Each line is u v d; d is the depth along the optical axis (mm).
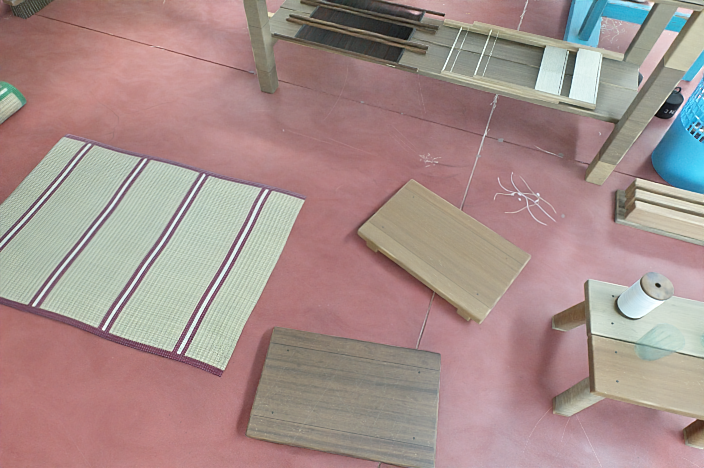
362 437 985
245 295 1237
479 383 1115
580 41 1774
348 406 1021
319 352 1089
